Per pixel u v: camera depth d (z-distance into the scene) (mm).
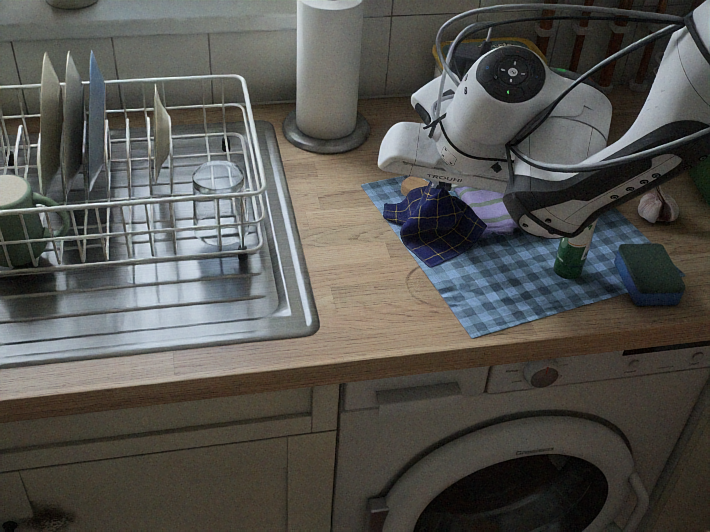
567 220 917
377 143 1424
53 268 1124
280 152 1390
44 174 1144
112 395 1015
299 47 1323
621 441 1390
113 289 1137
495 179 1126
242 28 1386
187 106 1341
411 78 1524
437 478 1317
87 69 1393
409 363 1082
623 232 1278
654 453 1477
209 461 1200
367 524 1408
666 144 732
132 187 1306
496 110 907
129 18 1344
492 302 1149
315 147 1388
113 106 1446
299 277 1163
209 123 1436
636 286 1147
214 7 1388
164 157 1226
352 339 1086
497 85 896
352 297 1144
